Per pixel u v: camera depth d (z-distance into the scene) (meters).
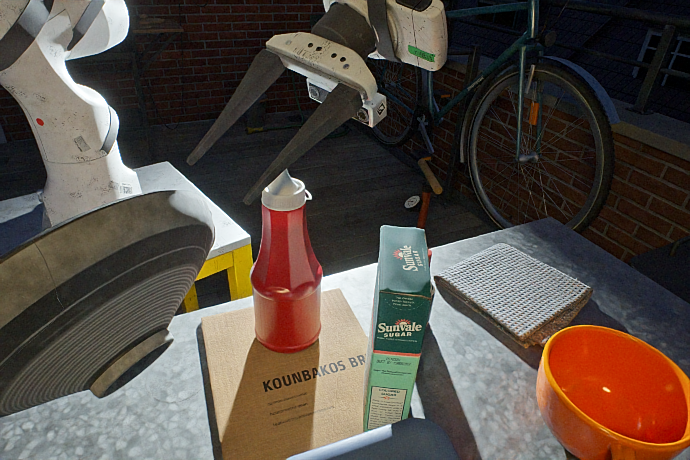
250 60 3.551
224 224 0.789
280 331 0.457
